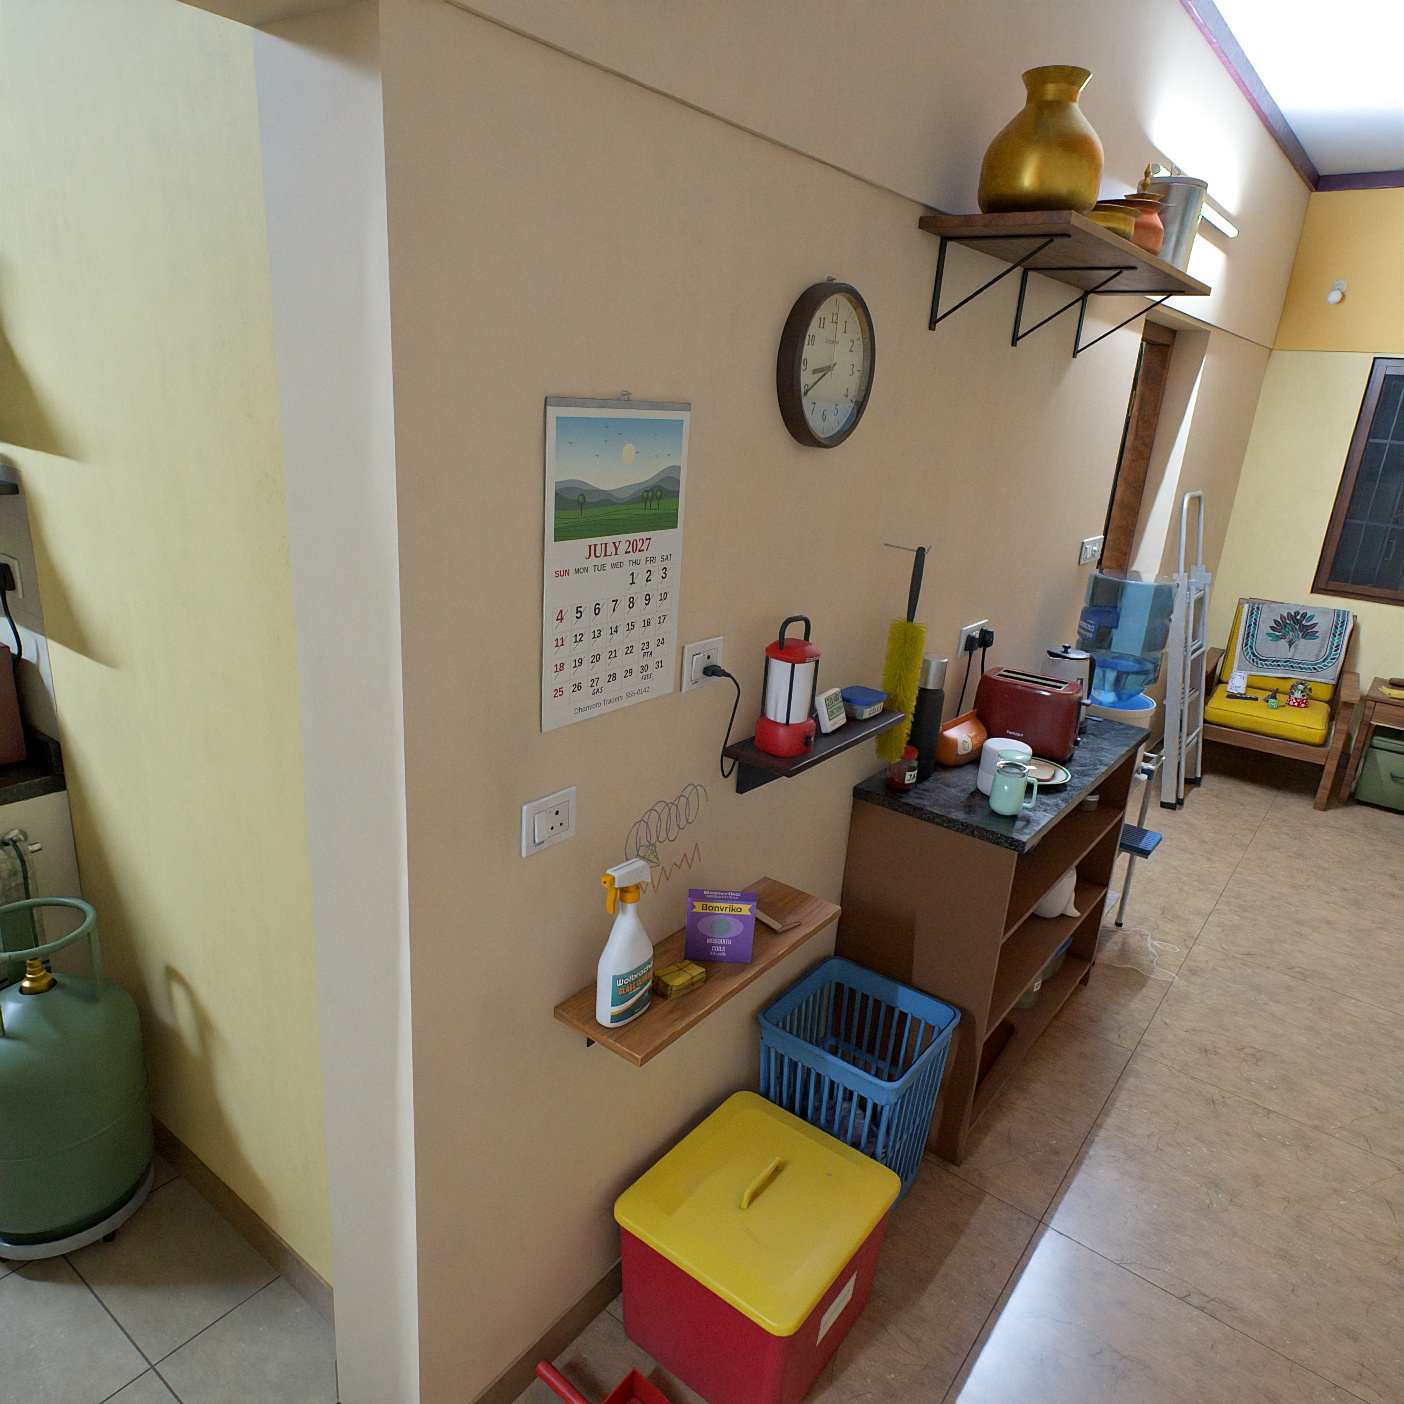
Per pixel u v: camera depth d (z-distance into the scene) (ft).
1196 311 12.317
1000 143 6.204
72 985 6.350
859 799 7.668
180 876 6.246
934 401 7.189
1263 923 12.012
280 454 4.597
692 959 5.762
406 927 4.315
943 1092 7.771
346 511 3.939
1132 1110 8.629
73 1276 6.431
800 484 5.997
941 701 7.728
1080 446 10.118
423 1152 4.727
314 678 4.341
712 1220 5.883
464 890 4.521
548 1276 5.859
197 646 5.476
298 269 3.794
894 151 5.867
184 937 6.403
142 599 5.754
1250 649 17.336
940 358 7.099
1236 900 12.532
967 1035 7.530
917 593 7.001
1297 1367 6.435
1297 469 17.144
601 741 5.056
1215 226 11.962
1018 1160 7.959
